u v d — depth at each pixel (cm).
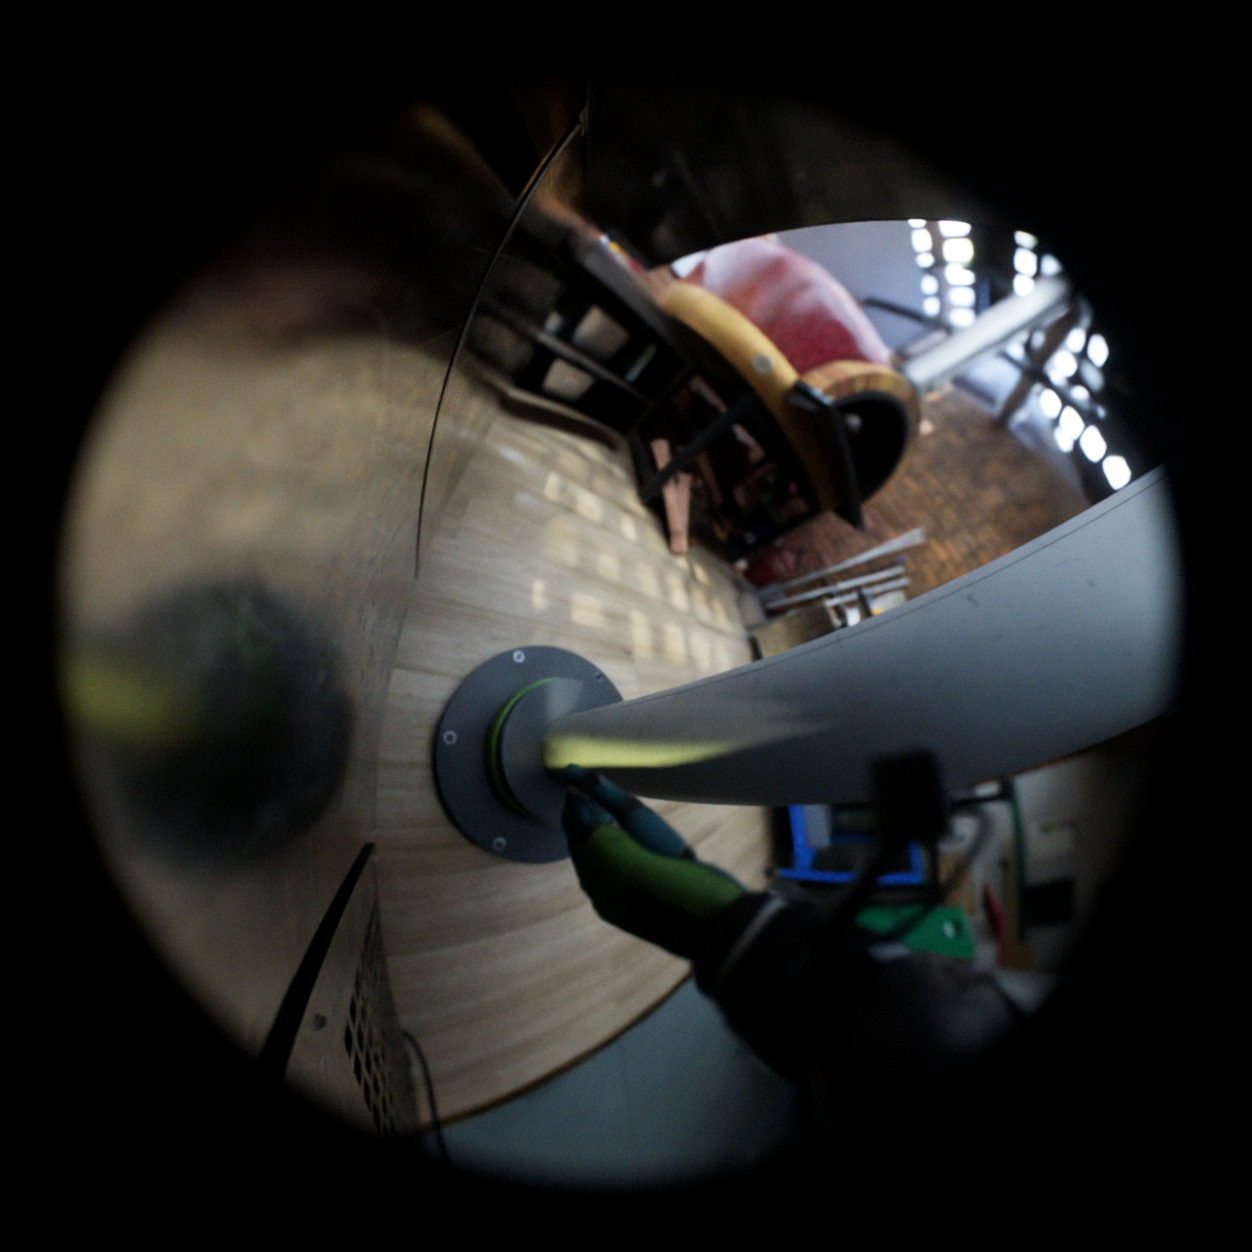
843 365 61.1
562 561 89.2
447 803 37.7
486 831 39.6
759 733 17.4
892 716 10.7
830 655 15.8
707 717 21.8
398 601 30.5
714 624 150.8
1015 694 5.4
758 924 6.3
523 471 94.4
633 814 13.5
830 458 97.5
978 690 7.0
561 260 22.6
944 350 41.7
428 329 8.4
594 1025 27.9
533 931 36.7
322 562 9.2
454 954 25.9
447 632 55.0
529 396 94.6
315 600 9.3
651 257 30.6
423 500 28.1
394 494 16.8
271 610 5.8
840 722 13.1
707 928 7.4
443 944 26.0
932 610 10.7
